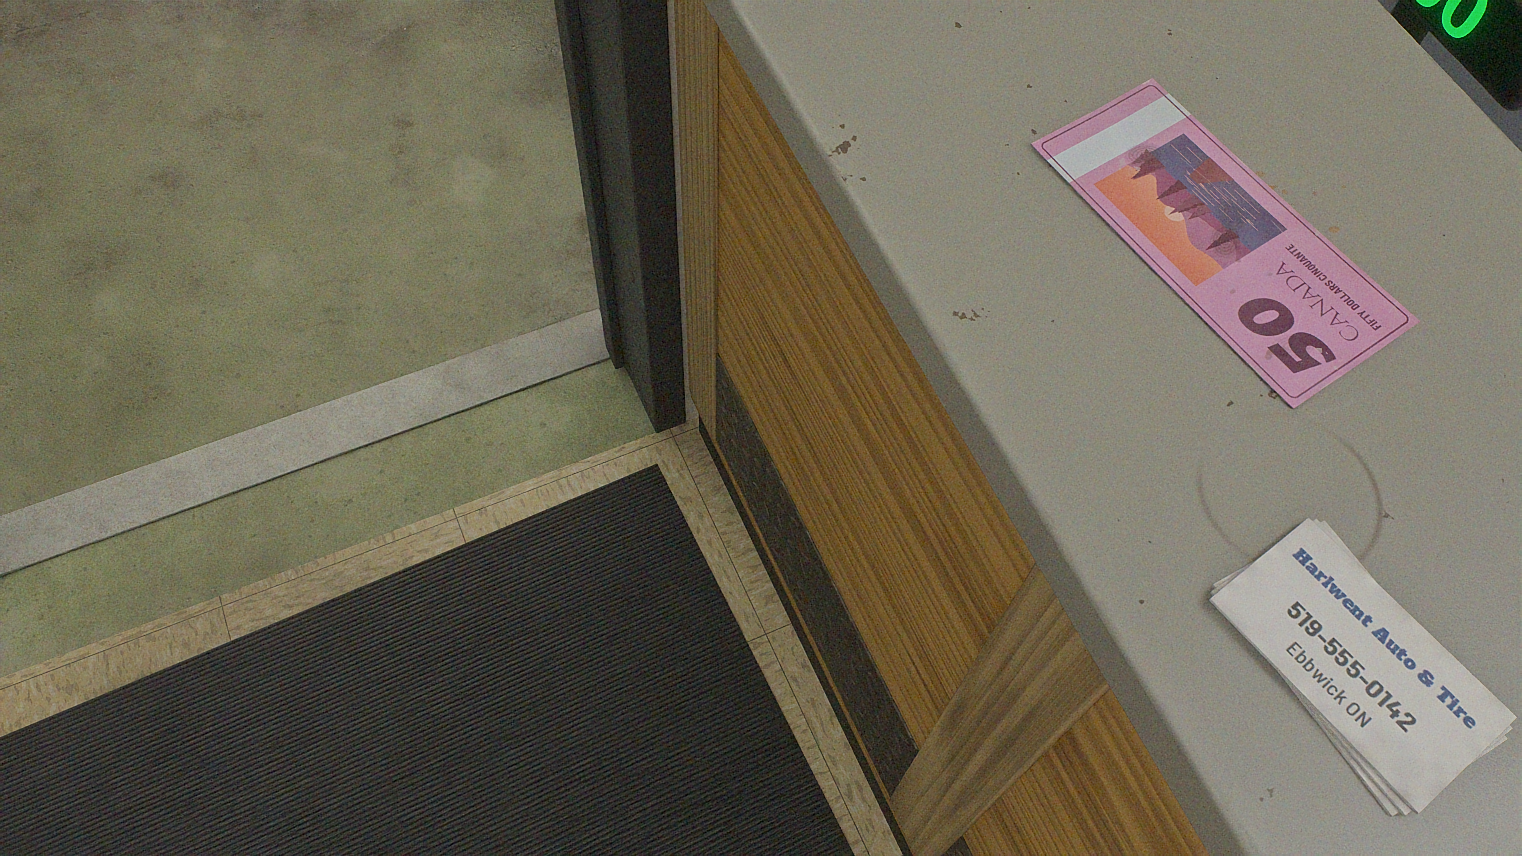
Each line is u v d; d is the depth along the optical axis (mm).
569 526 1573
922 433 808
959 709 930
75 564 1534
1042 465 441
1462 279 485
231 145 1863
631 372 1652
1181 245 488
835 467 1036
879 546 997
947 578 865
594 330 1713
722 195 1064
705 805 1409
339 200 1817
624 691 1470
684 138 1093
